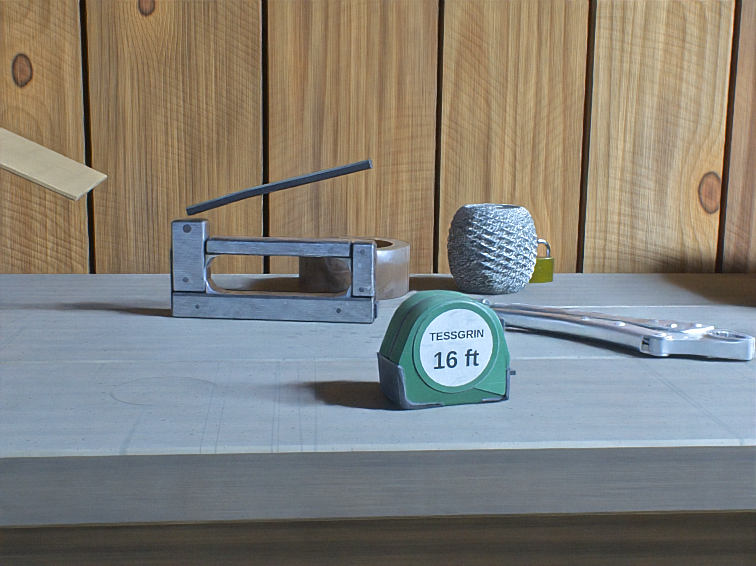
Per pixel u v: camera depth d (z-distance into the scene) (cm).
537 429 59.6
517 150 114.6
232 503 56.3
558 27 112.7
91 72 109.3
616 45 113.6
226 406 63.3
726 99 115.7
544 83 113.6
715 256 118.8
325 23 110.5
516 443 57.3
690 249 118.3
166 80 110.1
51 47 108.5
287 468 56.2
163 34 109.3
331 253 86.6
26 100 109.2
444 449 56.8
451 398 63.7
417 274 113.1
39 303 94.4
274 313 87.9
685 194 117.2
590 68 114.0
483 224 99.9
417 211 114.9
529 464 57.4
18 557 61.0
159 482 55.7
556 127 114.6
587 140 115.3
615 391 67.8
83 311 91.1
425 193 114.6
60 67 109.0
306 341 80.7
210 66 110.2
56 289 101.4
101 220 112.1
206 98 110.8
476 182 114.9
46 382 68.2
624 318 82.8
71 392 65.9
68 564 61.3
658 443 57.9
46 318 88.0
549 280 109.0
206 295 88.1
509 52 112.7
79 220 111.9
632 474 58.0
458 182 114.7
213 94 110.8
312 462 56.3
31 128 109.8
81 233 112.1
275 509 56.5
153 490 55.8
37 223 111.6
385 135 113.1
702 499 58.6
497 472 57.3
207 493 56.1
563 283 108.6
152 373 70.7
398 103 112.6
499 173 114.9
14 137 87.2
